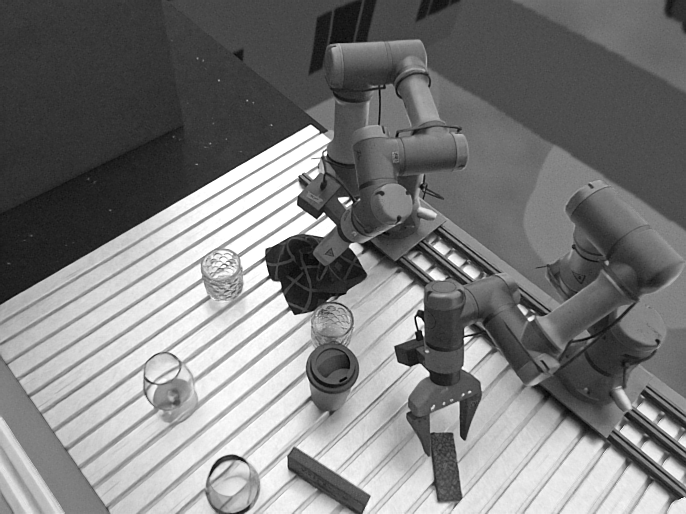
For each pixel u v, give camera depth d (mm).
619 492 1036
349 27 13256
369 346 1180
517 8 11856
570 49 11646
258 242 1314
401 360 1013
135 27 2229
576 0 11283
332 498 994
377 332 1192
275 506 980
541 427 1097
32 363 1099
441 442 1051
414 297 1249
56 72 2123
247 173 1429
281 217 1354
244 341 1163
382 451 1048
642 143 11440
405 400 1109
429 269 1309
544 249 12822
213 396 1086
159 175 2544
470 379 960
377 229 908
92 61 2195
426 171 929
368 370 1140
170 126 2676
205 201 1374
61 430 1029
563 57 11765
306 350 1156
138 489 981
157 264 1251
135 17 2202
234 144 2692
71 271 1225
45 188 2416
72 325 1151
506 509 1005
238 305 1206
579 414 1090
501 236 13269
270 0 13324
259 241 1314
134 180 2517
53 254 2261
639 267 796
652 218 11540
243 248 1293
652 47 10863
